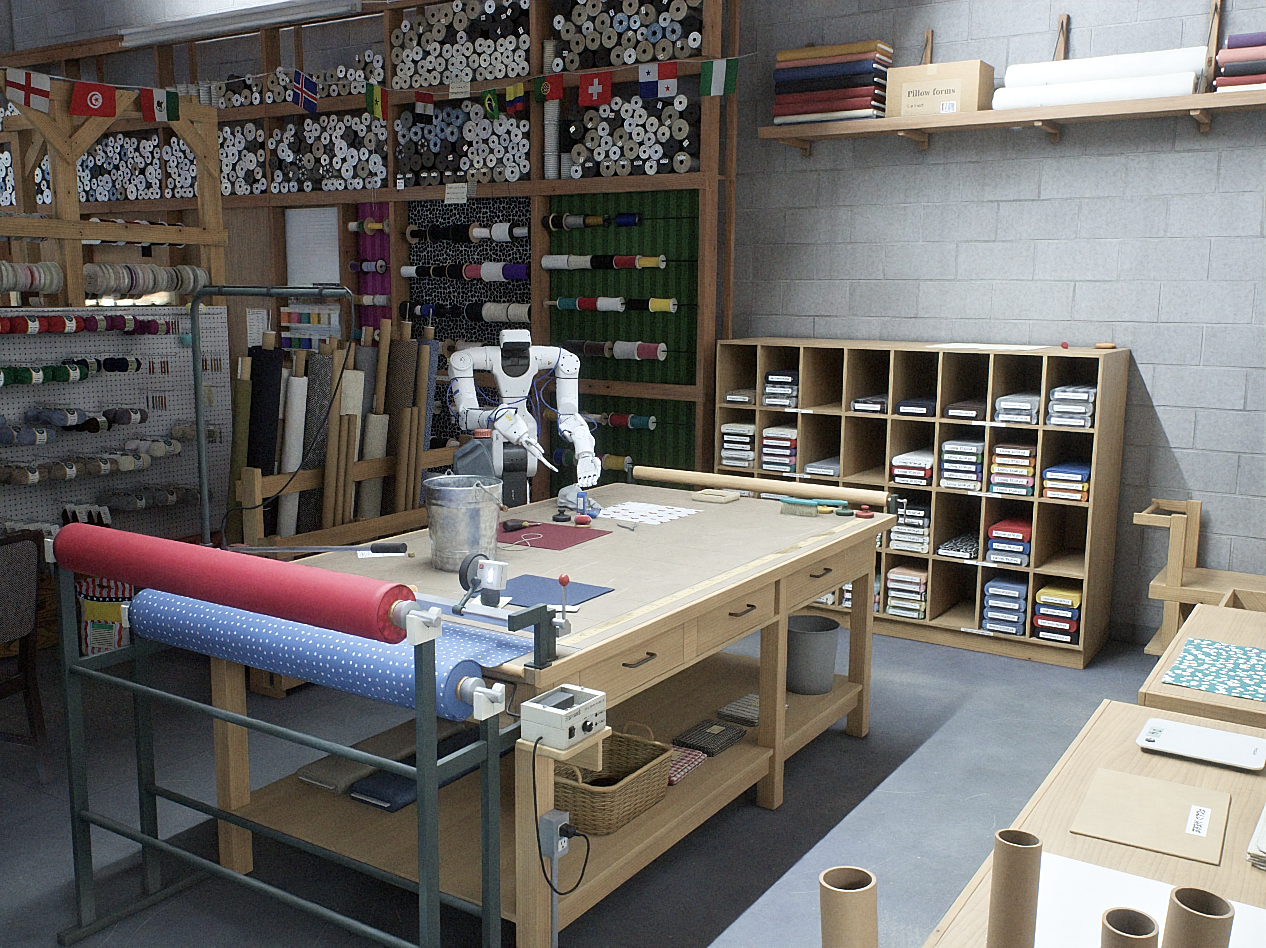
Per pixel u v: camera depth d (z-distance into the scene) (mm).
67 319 5478
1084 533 6098
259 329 8780
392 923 3341
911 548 5977
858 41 6423
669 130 6568
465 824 3462
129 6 9680
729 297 6824
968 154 6182
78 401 5857
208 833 3879
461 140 7372
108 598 5670
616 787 3358
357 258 8159
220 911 3401
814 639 4527
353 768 3734
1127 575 6023
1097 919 1663
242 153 8462
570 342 7145
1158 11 5622
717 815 4036
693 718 4324
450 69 7347
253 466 5209
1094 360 5962
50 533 5588
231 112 8460
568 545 4057
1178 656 2899
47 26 10309
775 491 4999
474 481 3857
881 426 6537
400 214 7798
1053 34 5885
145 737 3369
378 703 5085
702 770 3861
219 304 6504
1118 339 5902
